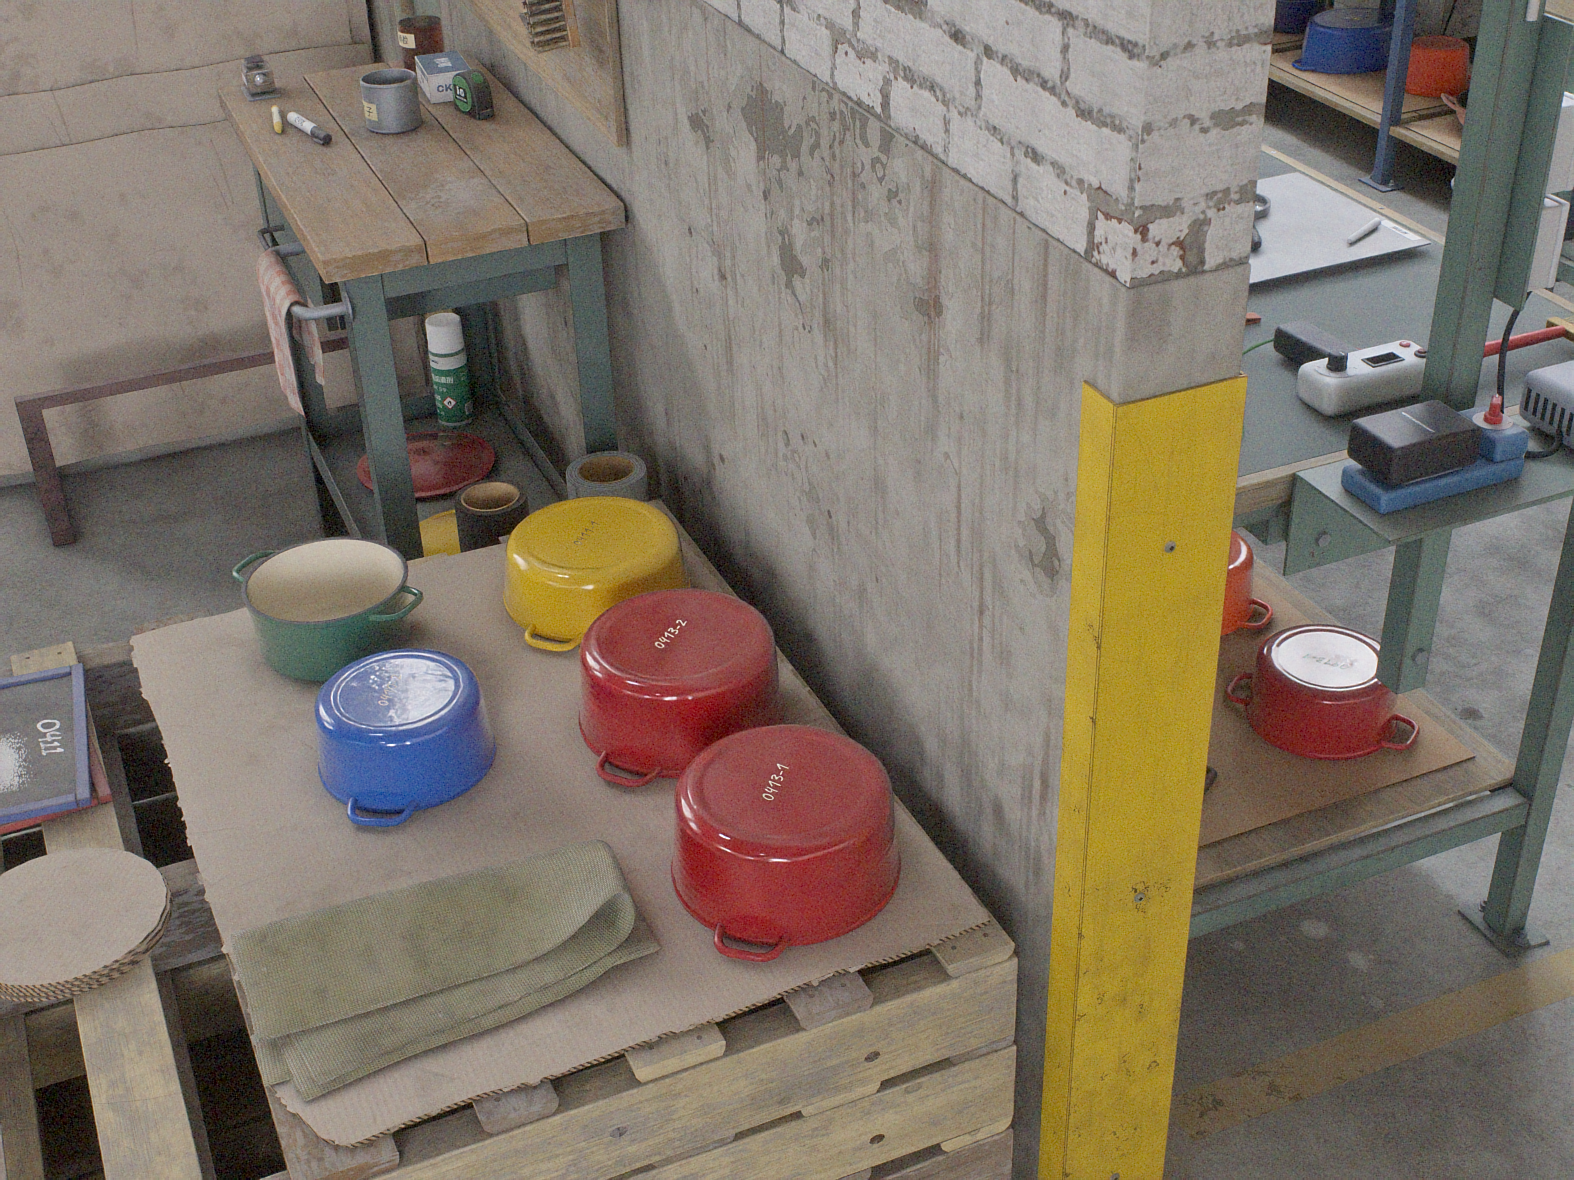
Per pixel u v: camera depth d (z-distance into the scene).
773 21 2.083
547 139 2.917
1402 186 4.918
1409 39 4.737
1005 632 1.904
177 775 2.204
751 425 2.455
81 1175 2.229
